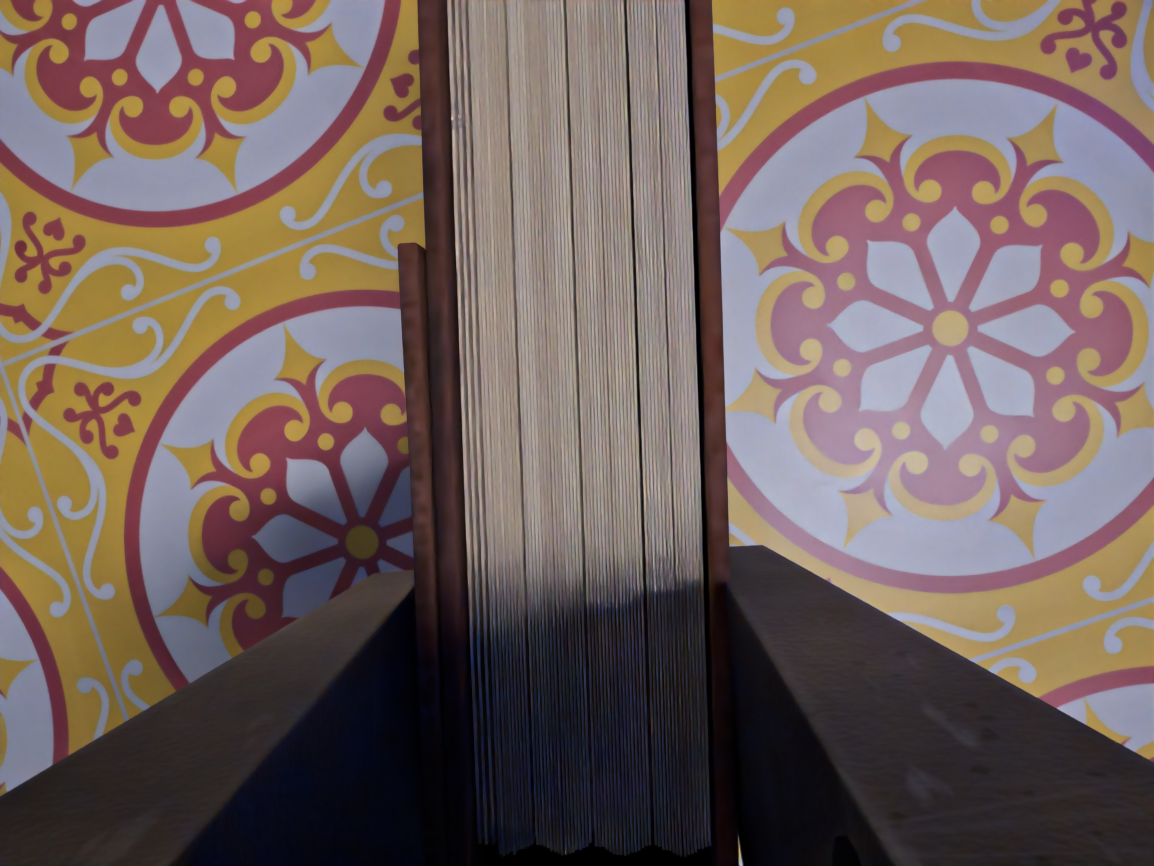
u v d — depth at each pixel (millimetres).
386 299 298
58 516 309
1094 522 280
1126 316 278
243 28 300
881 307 284
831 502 287
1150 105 276
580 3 96
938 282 283
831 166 285
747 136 287
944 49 281
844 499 287
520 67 95
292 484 302
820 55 284
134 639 308
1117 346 279
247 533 304
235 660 78
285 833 58
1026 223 280
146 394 306
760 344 288
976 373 282
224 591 305
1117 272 278
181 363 304
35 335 309
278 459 302
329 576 302
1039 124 279
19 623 311
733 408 289
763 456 289
